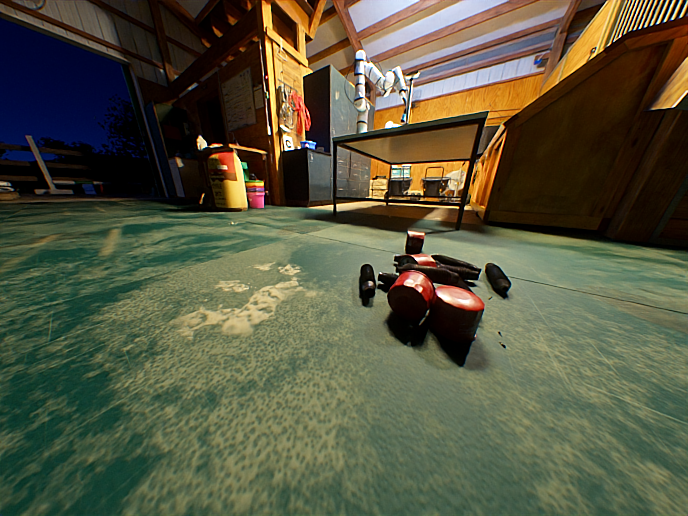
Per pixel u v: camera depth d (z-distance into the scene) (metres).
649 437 0.228
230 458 0.204
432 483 0.189
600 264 0.783
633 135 1.133
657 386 0.289
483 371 0.308
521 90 3.587
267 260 0.758
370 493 0.182
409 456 0.208
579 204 1.347
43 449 0.208
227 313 0.436
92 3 3.330
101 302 0.468
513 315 0.449
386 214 2.239
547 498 0.181
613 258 0.860
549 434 0.229
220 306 0.461
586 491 0.186
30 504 0.172
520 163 1.464
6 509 0.169
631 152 1.152
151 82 3.972
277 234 1.182
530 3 2.984
